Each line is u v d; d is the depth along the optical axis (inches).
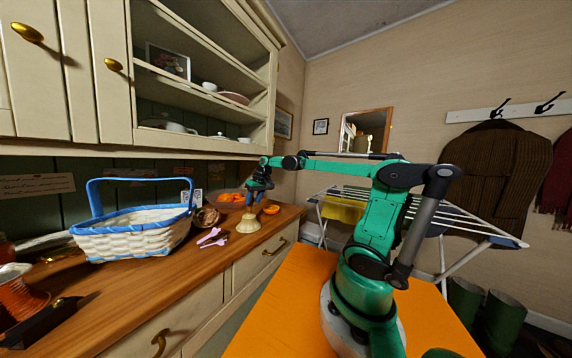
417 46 38.24
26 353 6.08
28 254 11.47
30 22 8.14
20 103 8.19
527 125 29.59
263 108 28.24
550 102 26.56
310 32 44.43
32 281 9.41
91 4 9.68
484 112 32.15
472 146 32.29
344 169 10.79
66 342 6.48
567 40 26.64
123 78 11.26
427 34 37.03
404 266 6.72
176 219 11.95
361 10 37.42
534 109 28.60
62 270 10.37
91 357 6.49
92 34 9.86
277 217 21.29
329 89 52.27
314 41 47.72
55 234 14.11
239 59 28.25
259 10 20.27
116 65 10.25
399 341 7.59
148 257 12.01
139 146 13.03
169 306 9.62
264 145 28.73
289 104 50.59
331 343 9.11
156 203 21.82
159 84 14.95
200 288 11.36
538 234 29.67
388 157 9.77
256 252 16.78
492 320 25.57
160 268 10.90
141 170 19.68
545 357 24.01
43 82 8.66
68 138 9.59
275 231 18.39
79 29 9.43
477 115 32.75
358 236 9.34
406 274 6.71
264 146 26.35
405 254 6.72
